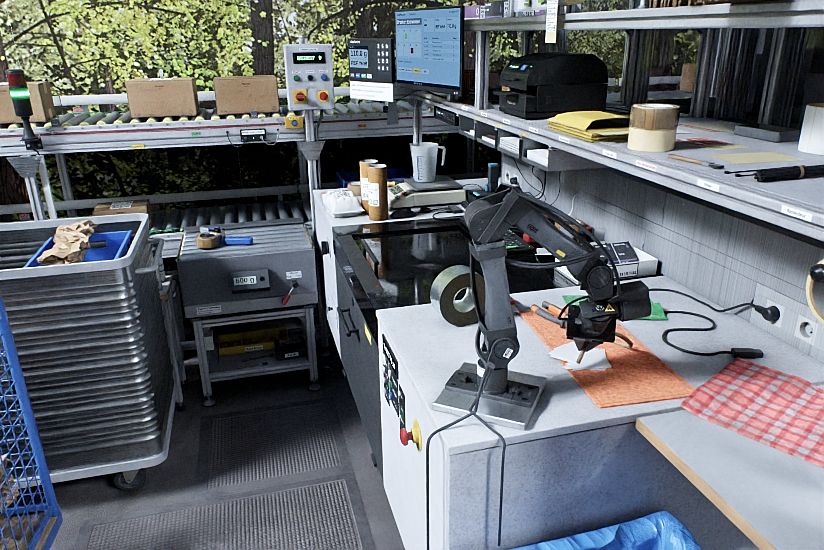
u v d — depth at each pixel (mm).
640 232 2117
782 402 1337
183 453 2830
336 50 3720
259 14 3547
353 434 2951
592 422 1271
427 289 1931
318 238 3179
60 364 2257
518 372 1423
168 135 3089
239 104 3218
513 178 3036
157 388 2523
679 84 4389
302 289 3074
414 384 1415
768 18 1035
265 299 3042
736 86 2702
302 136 3259
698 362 1489
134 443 2437
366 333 2019
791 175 1211
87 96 3374
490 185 2755
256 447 2849
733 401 1333
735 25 1104
